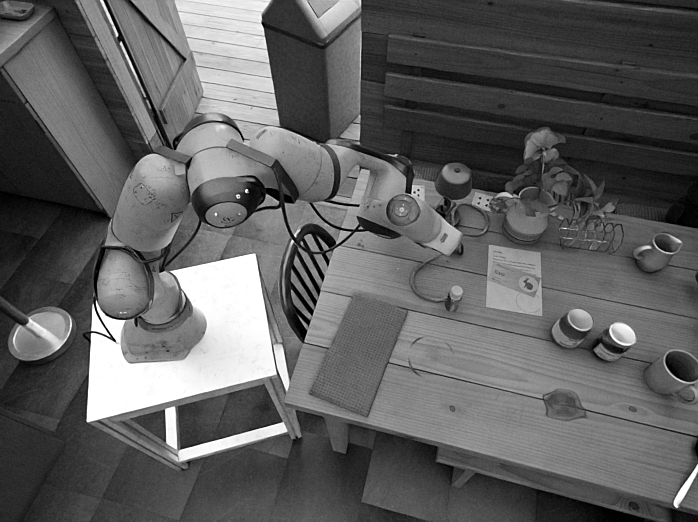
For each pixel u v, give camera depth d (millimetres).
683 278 1307
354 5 2244
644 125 1569
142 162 779
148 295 933
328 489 1696
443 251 1071
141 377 1194
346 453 1763
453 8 1445
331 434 1531
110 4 1930
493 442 1068
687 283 1298
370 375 1150
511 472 1320
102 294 900
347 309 1247
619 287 1291
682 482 1024
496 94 1606
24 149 2031
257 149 792
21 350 1949
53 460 1735
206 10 3452
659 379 1094
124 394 1171
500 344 1199
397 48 1557
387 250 1361
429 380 1148
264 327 1270
